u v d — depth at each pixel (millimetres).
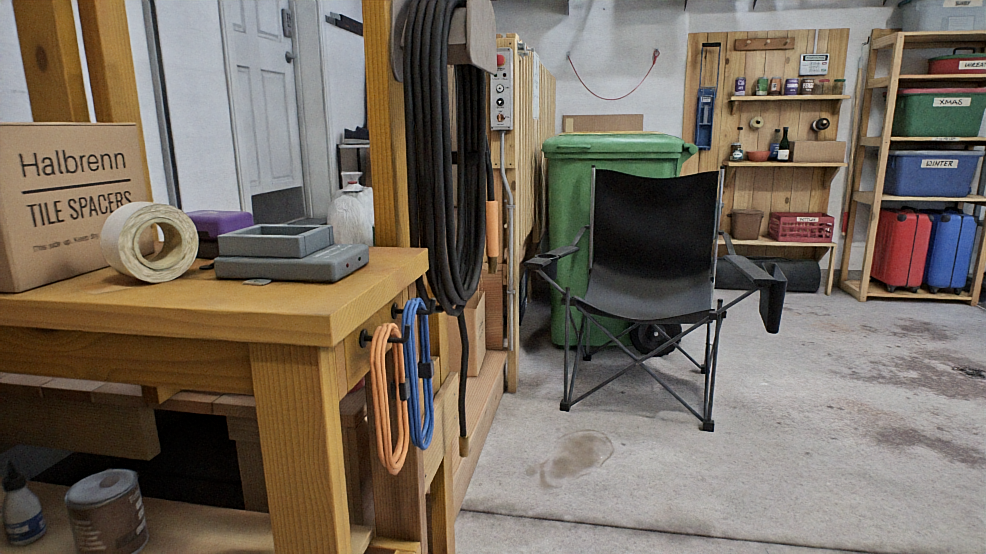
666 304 2478
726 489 1791
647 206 2569
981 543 1526
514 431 2161
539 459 1974
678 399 2168
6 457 1584
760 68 3778
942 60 3361
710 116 3904
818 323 3296
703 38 3799
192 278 776
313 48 3282
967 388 2443
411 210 949
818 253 3926
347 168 3724
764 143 3884
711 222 2463
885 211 3722
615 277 2650
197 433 2168
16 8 951
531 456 1993
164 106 2123
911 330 3157
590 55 3975
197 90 2307
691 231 2501
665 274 2604
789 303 3679
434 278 1000
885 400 2352
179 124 2215
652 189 2487
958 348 2888
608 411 2304
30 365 772
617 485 1822
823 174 3861
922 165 3451
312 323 619
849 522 1626
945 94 3327
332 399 671
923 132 3418
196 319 646
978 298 3546
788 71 3750
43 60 965
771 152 3842
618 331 2877
